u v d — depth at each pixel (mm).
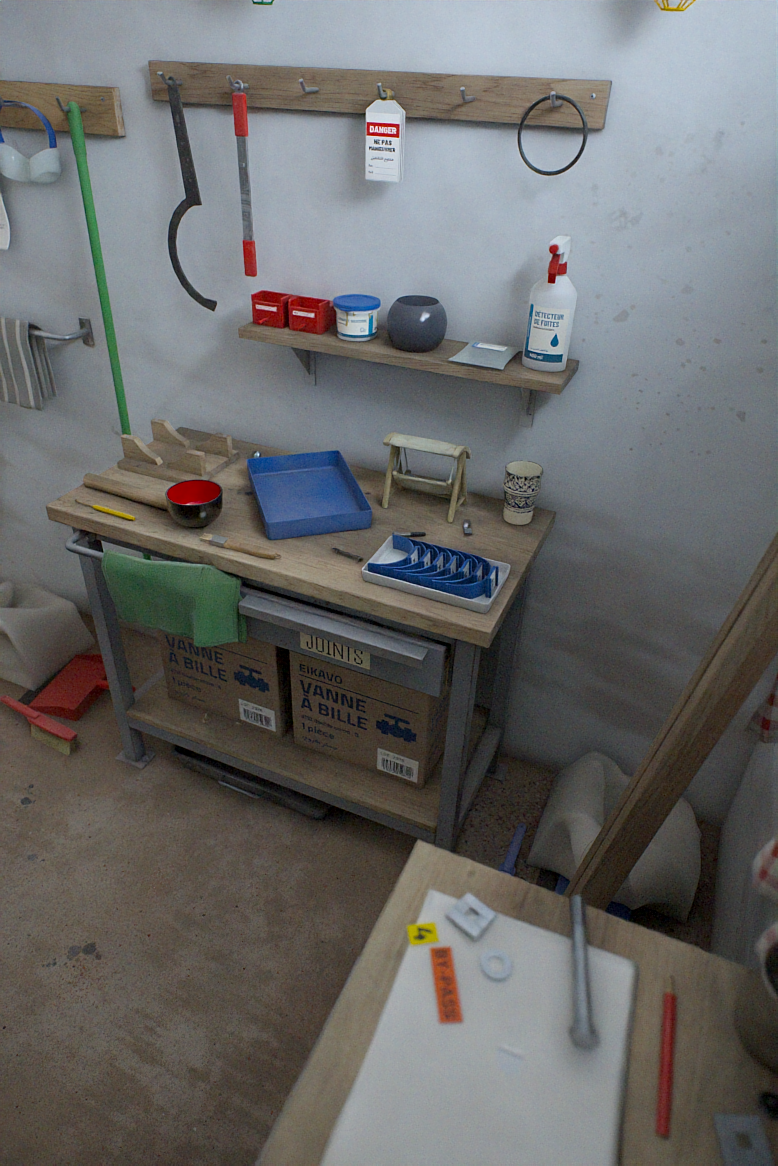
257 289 1748
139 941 1695
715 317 1396
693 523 1610
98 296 1941
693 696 1069
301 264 1673
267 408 1905
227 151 1611
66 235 1886
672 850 1689
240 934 1715
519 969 784
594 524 1703
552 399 1598
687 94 1248
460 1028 733
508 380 1459
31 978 1622
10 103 1684
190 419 2024
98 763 2109
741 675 983
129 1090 1454
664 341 1452
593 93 1281
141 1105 1434
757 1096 694
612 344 1493
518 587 1488
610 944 810
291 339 1605
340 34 1411
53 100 1691
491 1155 636
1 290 2063
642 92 1271
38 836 1911
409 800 1785
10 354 2028
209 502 1547
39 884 1802
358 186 1538
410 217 1527
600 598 1793
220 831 1938
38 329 2019
